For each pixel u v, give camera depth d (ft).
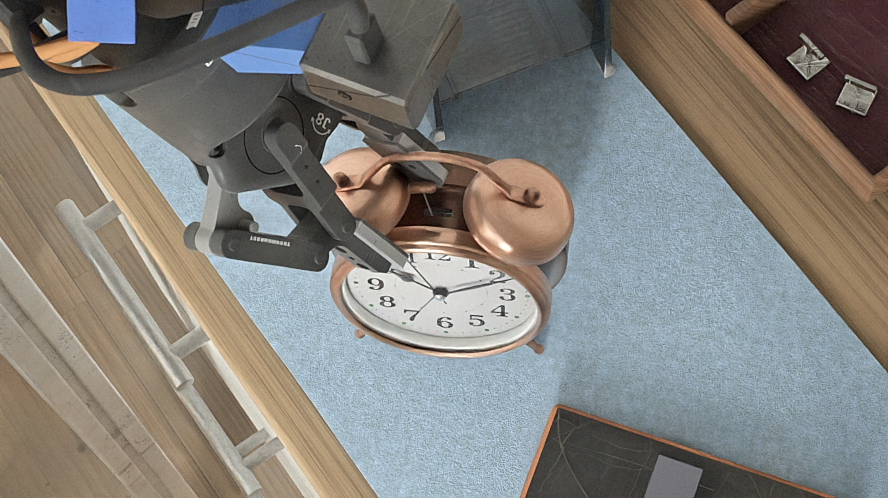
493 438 3.061
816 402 3.042
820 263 3.140
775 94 3.056
